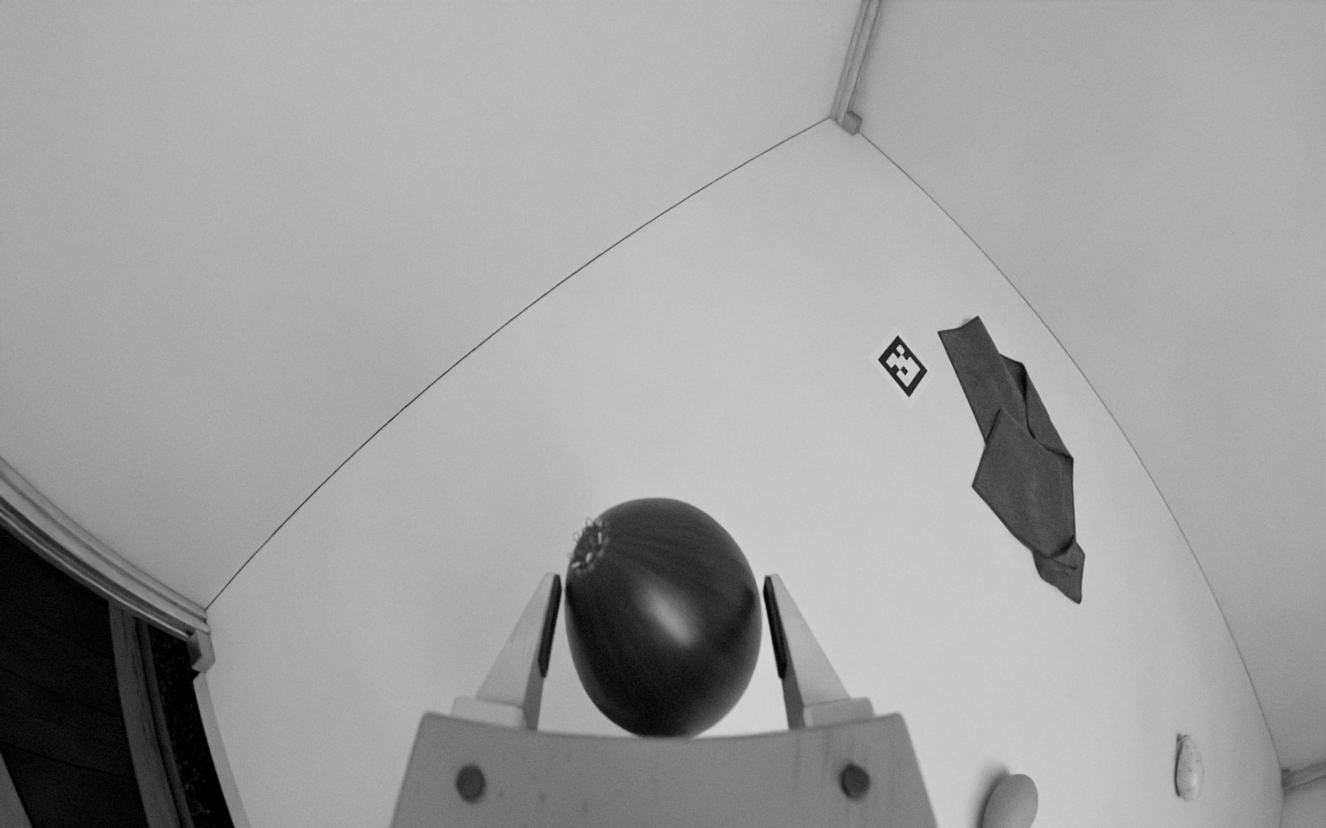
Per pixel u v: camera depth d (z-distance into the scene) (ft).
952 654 1.467
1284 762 1.017
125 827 1.147
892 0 2.158
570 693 1.297
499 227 1.510
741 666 0.485
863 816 0.239
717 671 0.462
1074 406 2.086
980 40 1.889
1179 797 1.143
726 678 0.471
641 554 0.474
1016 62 1.790
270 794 0.918
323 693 1.126
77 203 0.314
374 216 1.100
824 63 2.379
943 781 1.268
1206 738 1.265
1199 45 0.922
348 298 1.165
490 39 1.066
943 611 1.535
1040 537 1.663
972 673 1.440
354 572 1.319
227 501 1.052
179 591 0.951
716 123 2.060
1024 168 2.038
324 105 0.804
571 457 1.619
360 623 1.255
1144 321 1.747
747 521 1.603
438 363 1.633
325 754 1.044
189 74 0.466
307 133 0.804
